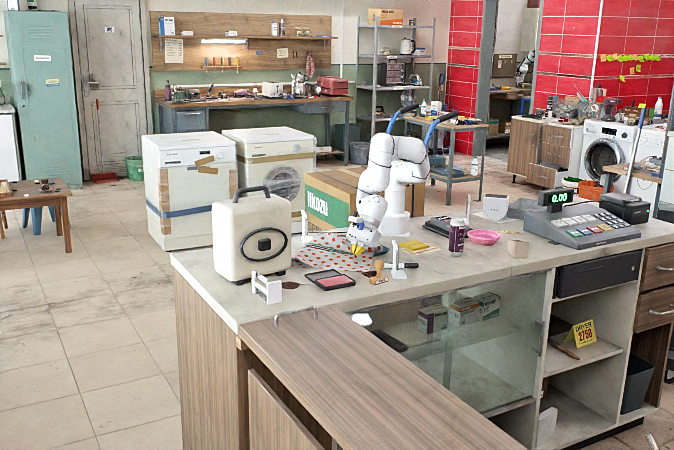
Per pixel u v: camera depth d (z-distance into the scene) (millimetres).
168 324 4011
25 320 4027
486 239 2505
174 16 7596
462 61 9352
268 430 1767
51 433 2935
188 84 7896
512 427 2727
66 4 7050
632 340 3092
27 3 6872
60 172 6993
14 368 3473
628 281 2650
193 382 2312
